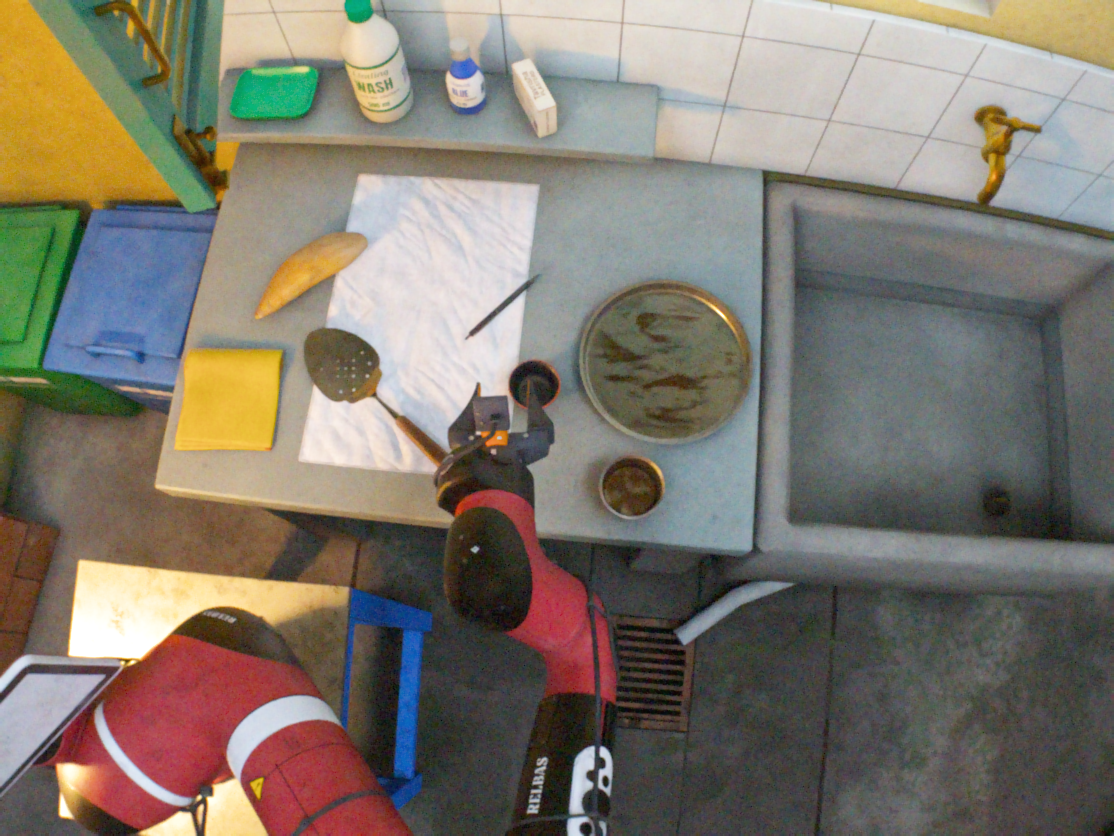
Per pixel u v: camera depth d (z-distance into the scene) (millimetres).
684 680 1785
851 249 1355
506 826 1704
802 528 1119
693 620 1783
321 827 591
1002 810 1697
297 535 1865
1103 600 1820
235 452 1142
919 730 1751
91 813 693
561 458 1141
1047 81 935
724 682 1785
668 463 1140
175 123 642
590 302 1199
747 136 1177
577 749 769
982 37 898
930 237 1277
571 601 835
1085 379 1320
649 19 962
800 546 1113
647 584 1840
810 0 904
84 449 1914
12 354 1426
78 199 1533
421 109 1075
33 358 1423
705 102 1112
